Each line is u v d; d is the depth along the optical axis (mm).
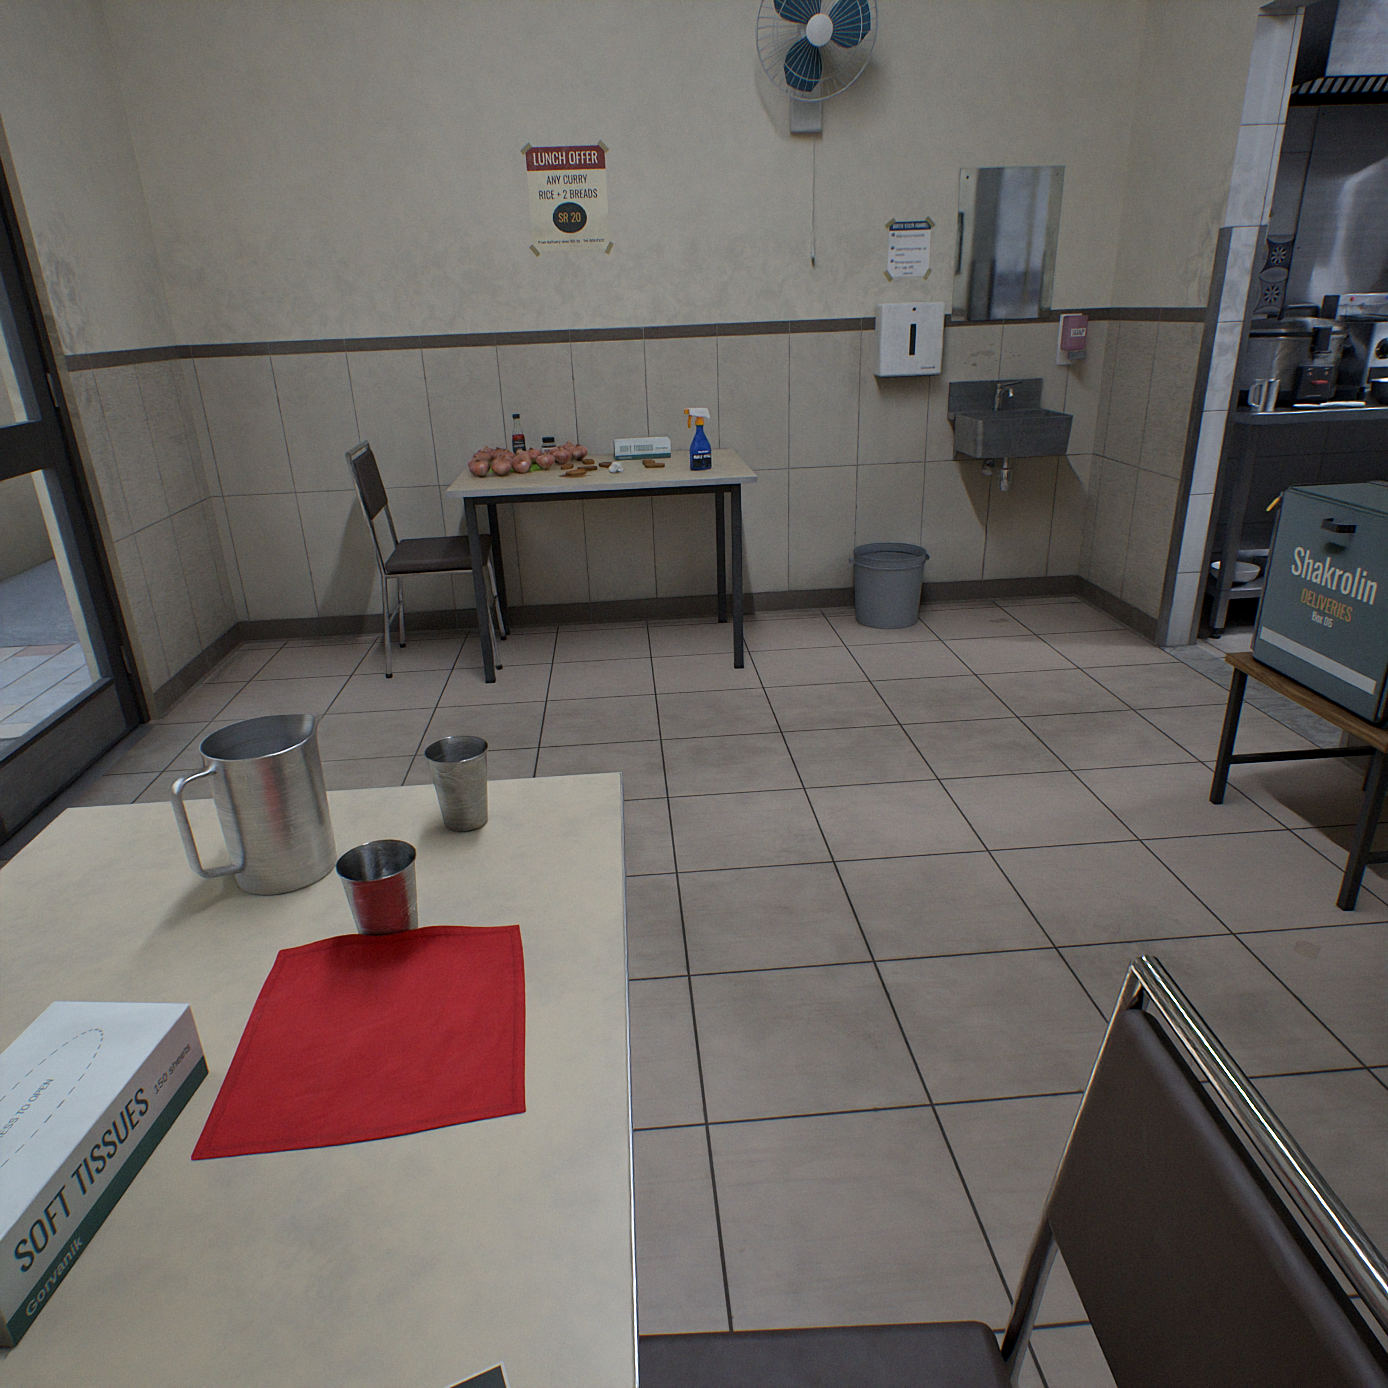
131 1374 568
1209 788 2711
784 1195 1529
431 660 3956
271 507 4051
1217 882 2285
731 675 3670
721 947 2124
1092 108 3714
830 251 3837
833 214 3788
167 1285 620
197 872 990
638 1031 1888
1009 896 2263
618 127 3624
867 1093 1719
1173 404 3580
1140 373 3792
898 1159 1585
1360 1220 1452
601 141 3634
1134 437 3864
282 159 3584
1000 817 2604
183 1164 708
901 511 4252
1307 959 2014
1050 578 4419
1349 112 3777
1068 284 3948
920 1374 822
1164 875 2320
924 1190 1529
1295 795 2656
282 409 3910
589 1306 596
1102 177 3808
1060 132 3737
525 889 1028
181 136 3534
